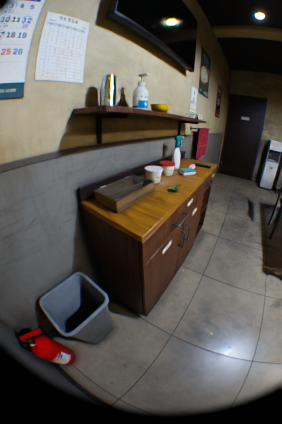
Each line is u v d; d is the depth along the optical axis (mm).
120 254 596
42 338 310
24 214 426
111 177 773
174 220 721
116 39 559
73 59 436
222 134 3669
